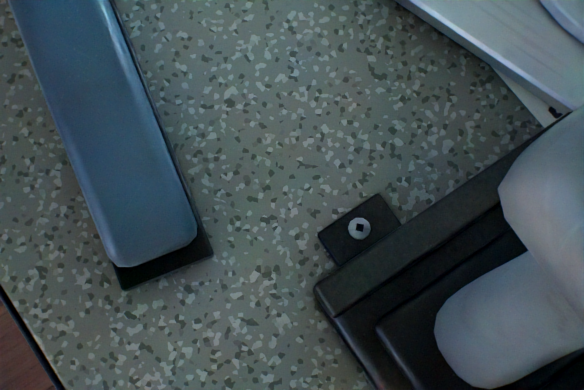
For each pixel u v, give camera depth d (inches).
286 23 16.31
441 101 16.04
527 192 8.30
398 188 15.73
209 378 15.06
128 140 14.07
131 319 15.24
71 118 14.00
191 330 15.21
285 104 16.01
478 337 12.74
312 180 15.74
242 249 15.49
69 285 15.34
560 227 8.16
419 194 15.71
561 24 15.72
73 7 14.17
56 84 13.98
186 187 15.42
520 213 8.53
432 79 16.12
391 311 14.51
